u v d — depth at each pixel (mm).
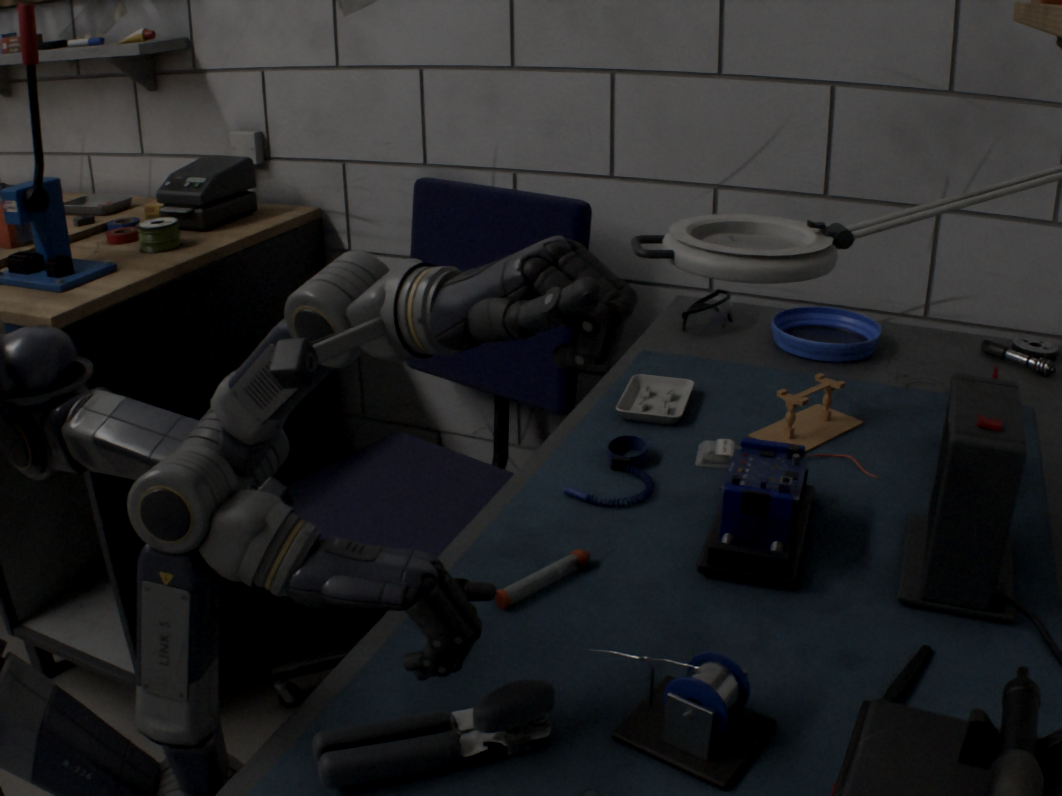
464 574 967
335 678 822
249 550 668
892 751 555
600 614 902
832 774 699
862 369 1446
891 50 1511
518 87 1806
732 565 932
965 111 1497
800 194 1674
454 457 1941
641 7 1655
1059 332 1560
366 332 633
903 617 877
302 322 679
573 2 1700
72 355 1051
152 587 687
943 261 1604
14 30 2283
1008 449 794
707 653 737
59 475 1993
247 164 1981
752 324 1636
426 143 1930
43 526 1964
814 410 1301
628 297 573
